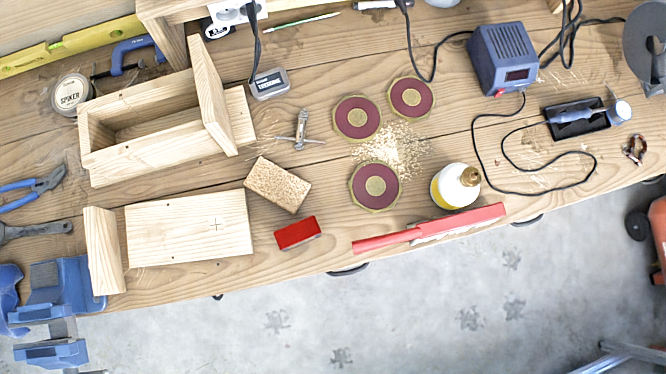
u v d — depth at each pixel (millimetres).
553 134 766
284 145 772
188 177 756
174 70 810
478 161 766
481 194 750
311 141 760
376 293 1568
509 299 1556
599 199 1656
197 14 682
